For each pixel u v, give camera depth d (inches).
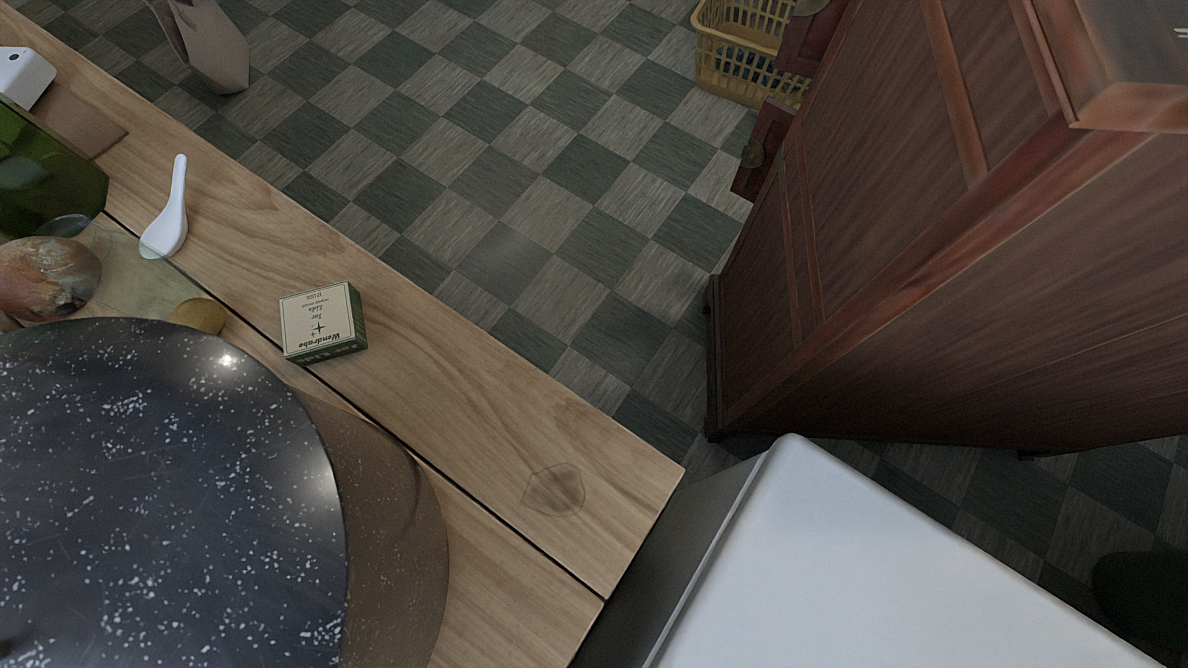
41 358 11.46
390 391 21.50
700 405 56.61
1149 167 12.91
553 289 61.82
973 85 16.34
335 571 10.40
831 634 18.32
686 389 57.29
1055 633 18.41
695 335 59.77
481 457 20.52
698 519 28.69
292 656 9.61
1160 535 52.07
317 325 21.25
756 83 74.29
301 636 9.77
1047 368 27.51
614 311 60.81
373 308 22.94
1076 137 12.39
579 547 19.30
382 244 63.91
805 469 20.49
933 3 18.56
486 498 19.93
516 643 18.10
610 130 71.29
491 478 20.22
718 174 68.64
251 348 22.15
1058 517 52.61
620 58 76.57
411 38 77.63
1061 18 11.92
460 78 74.65
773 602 18.68
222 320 21.88
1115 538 51.91
